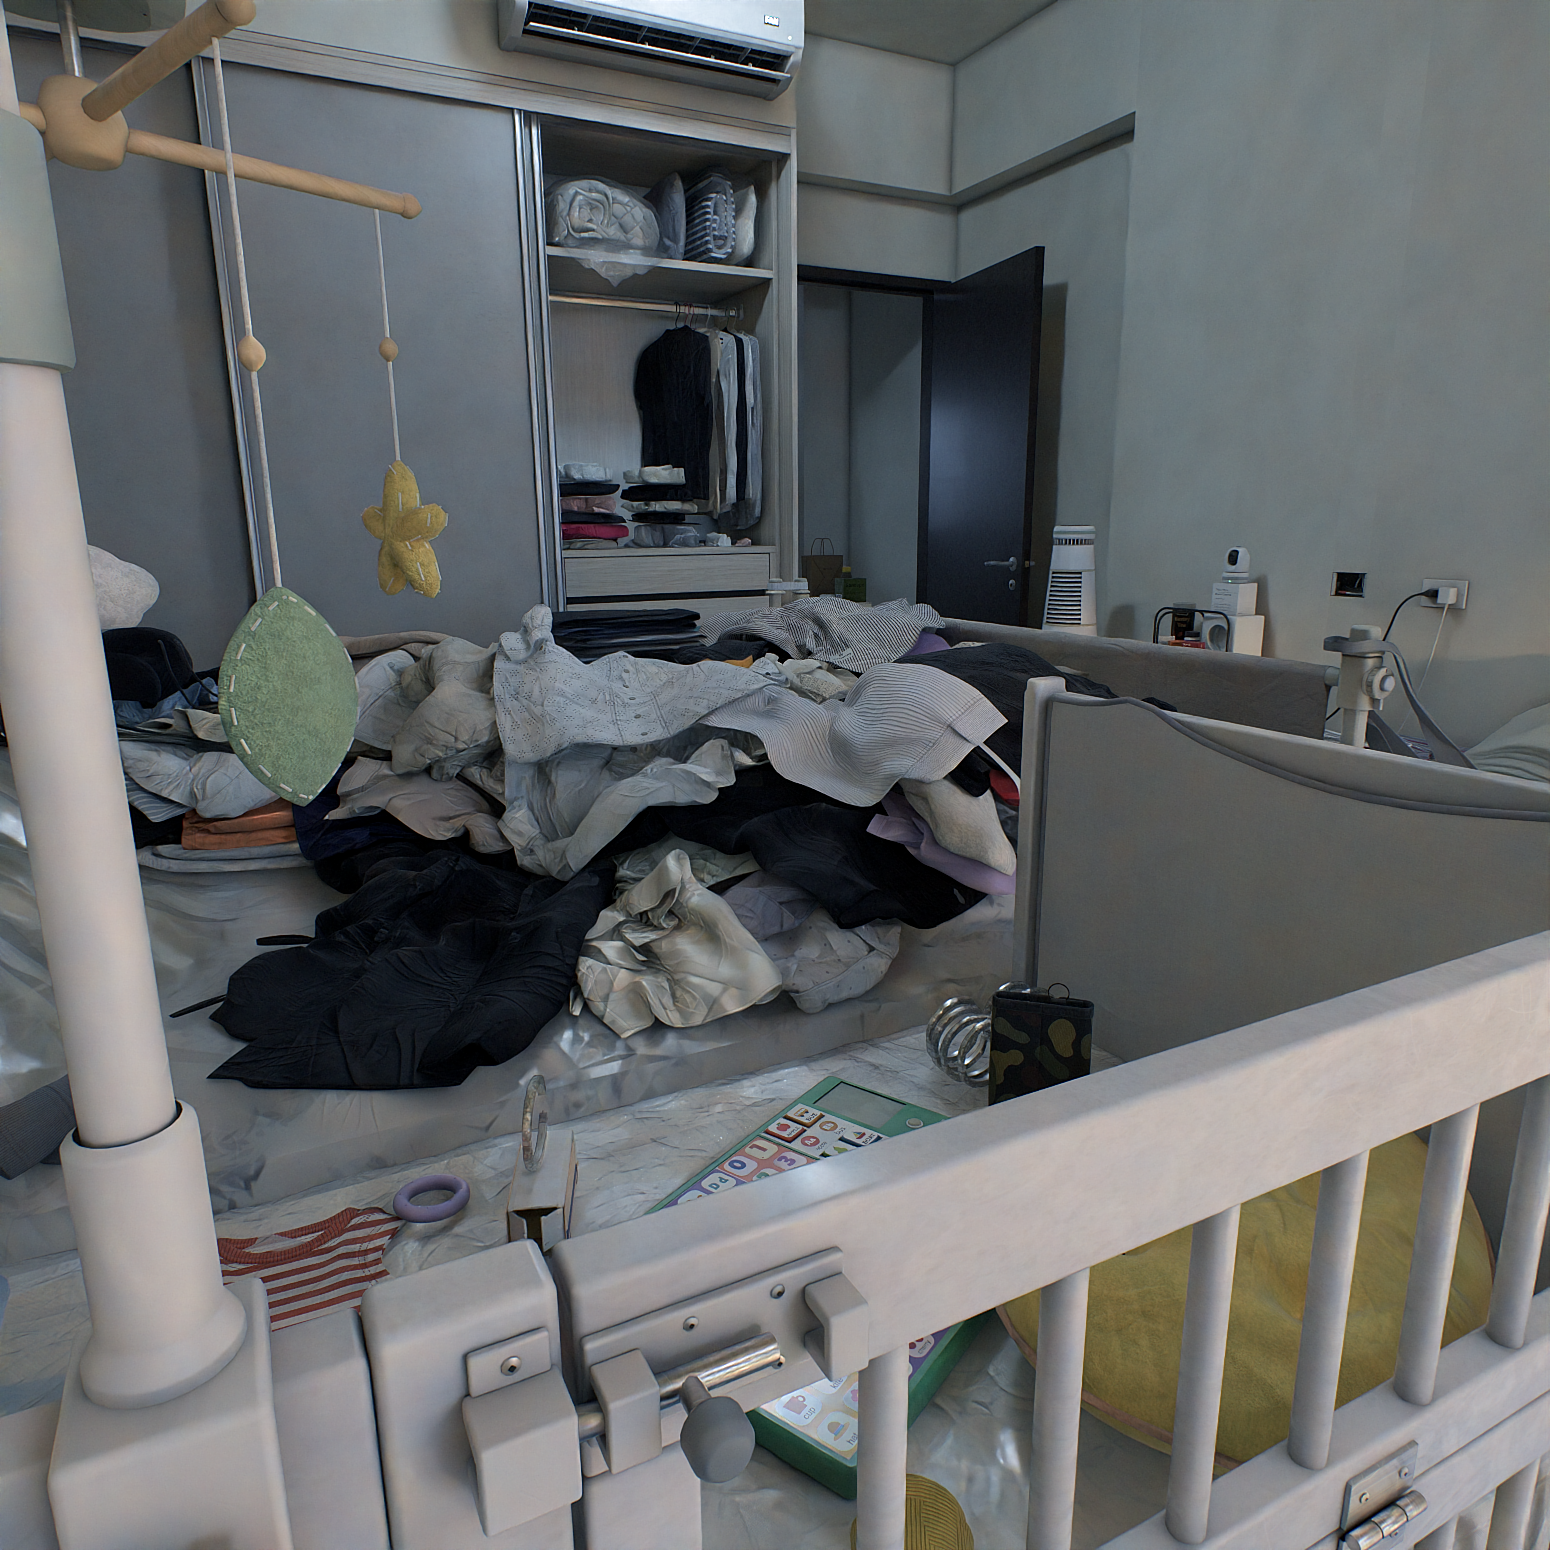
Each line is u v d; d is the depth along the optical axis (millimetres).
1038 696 1175
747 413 3945
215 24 346
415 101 3103
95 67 2805
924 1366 675
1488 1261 698
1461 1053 439
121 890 206
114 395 2968
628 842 1401
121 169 2873
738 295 4053
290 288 3056
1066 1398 371
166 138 455
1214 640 3414
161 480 3060
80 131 423
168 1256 218
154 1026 215
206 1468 215
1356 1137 415
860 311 5496
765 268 3840
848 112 4241
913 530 5299
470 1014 1072
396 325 3200
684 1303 280
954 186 4492
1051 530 4392
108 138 430
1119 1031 1132
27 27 2666
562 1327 280
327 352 3132
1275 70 3139
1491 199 2663
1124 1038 1126
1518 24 2566
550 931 1191
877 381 5431
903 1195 311
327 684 405
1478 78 2657
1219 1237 396
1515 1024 454
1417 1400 495
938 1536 537
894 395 5312
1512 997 449
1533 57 2546
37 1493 217
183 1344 223
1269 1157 391
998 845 1323
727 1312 284
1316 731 1676
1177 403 3592
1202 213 3419
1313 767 902
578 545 3729
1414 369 2879
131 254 2921
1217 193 3361
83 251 2872
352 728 419
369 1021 1103
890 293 4782
